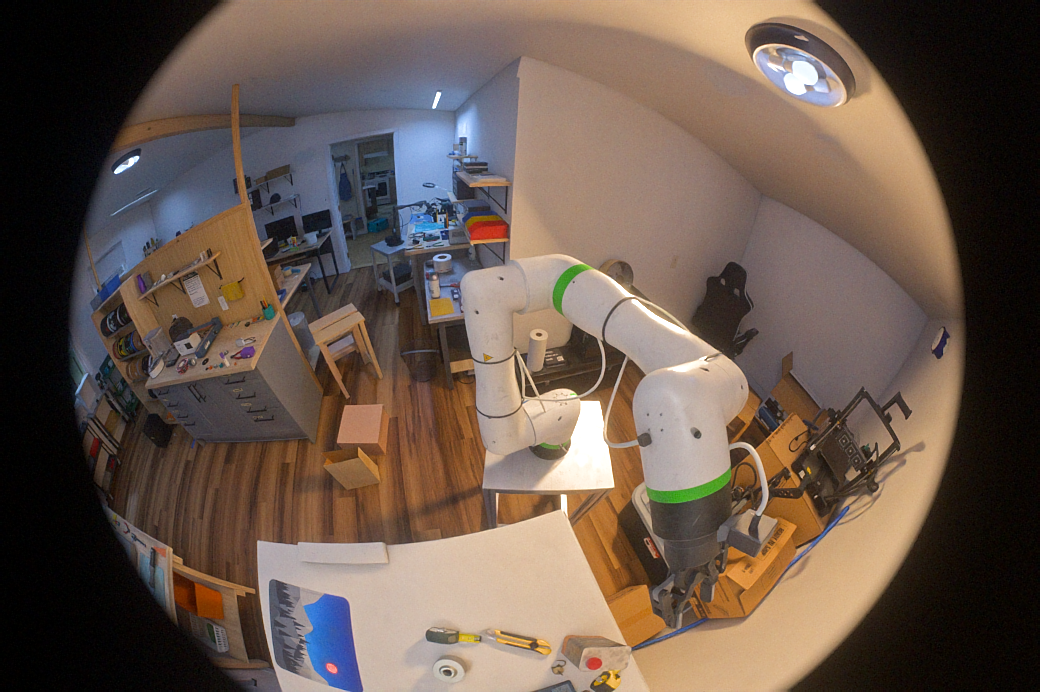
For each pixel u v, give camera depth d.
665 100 0.918
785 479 0.693
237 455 1.345
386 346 2.560
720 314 1.988
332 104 1.805
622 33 0.451
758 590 0.442
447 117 2.890
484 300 0.539
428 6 0.389
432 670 0.274
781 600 0.313
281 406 1.336
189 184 1.581
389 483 1.536
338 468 1.281
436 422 1.961
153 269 0.688
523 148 1.171
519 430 0.709
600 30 0.472
